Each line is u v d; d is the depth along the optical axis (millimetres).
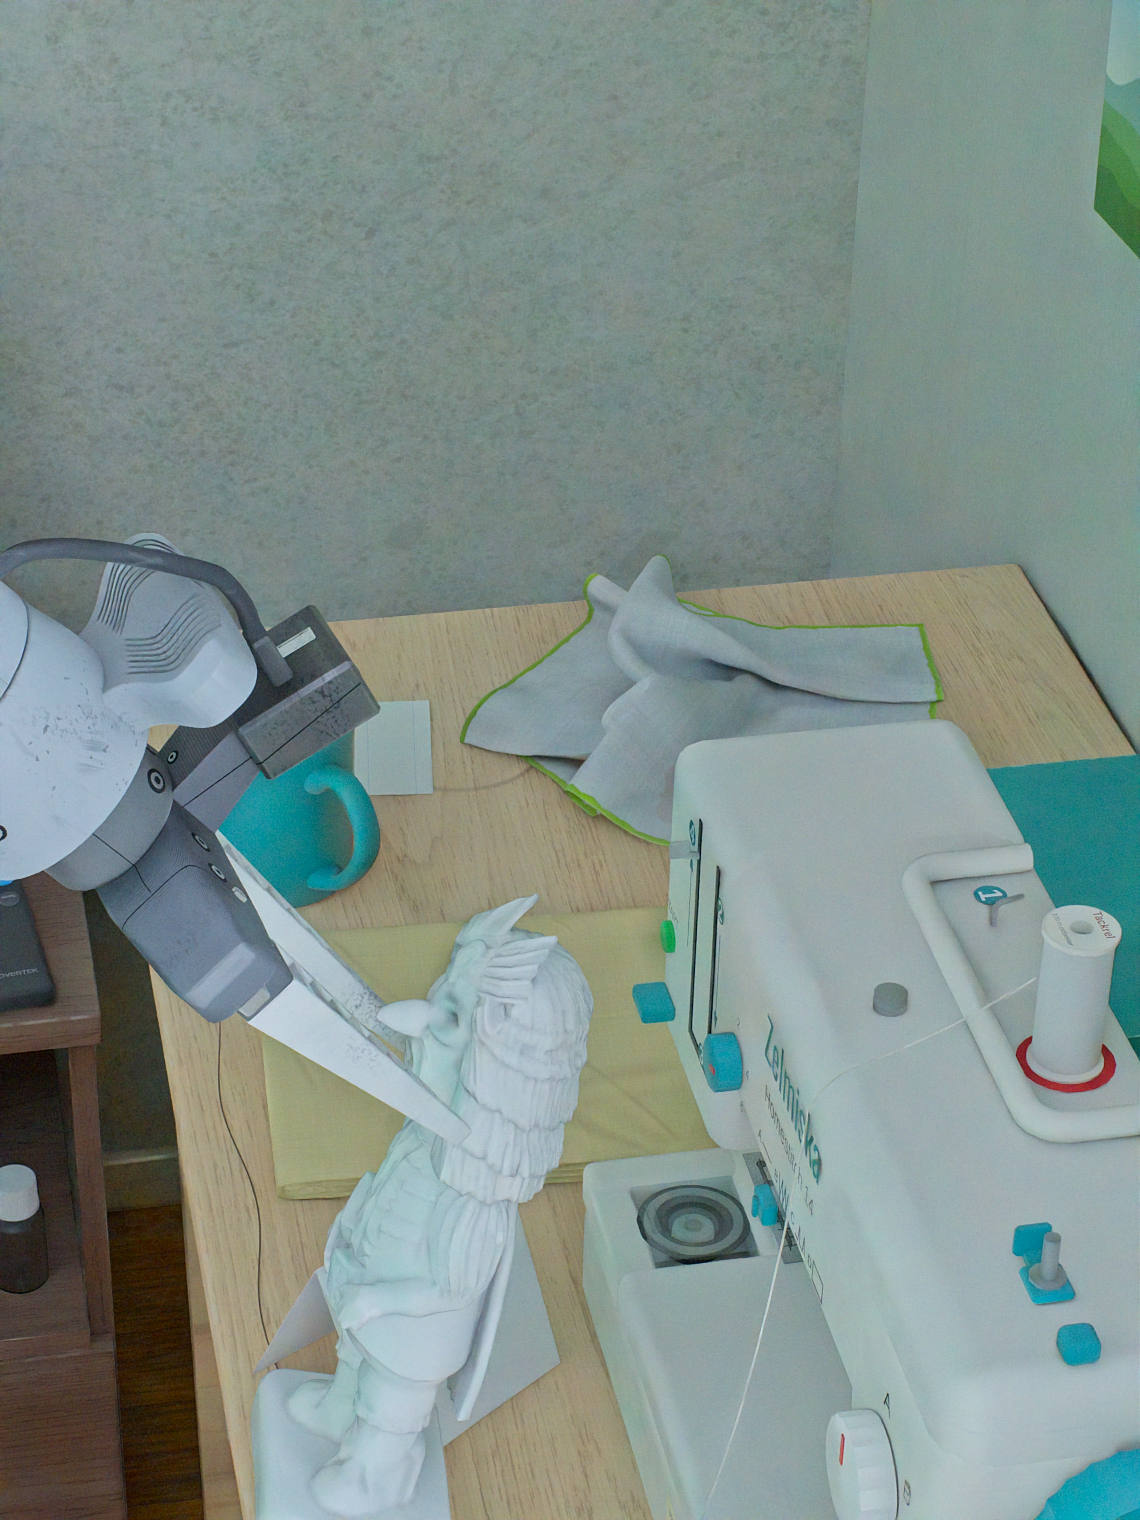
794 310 2344
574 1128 1554
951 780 1298
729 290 2325
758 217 2300
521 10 2186
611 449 2374
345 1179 1520
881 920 1222
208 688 1016
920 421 2211
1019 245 1984
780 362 2364
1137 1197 1099
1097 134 1839
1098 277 1859
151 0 2133
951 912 1227
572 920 1689
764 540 2440
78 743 1025
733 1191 1429
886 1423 1085
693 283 2317
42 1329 2126
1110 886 1624
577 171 2255
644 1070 1591
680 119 2249
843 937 1213
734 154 2271
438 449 2347
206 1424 2175
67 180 2186
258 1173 1541
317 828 1686
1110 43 1802
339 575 2385
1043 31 1909
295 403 2305
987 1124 1128
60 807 1027
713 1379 1325
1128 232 1802
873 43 2236
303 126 2199
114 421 2285
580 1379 1435
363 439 2331
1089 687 1903
